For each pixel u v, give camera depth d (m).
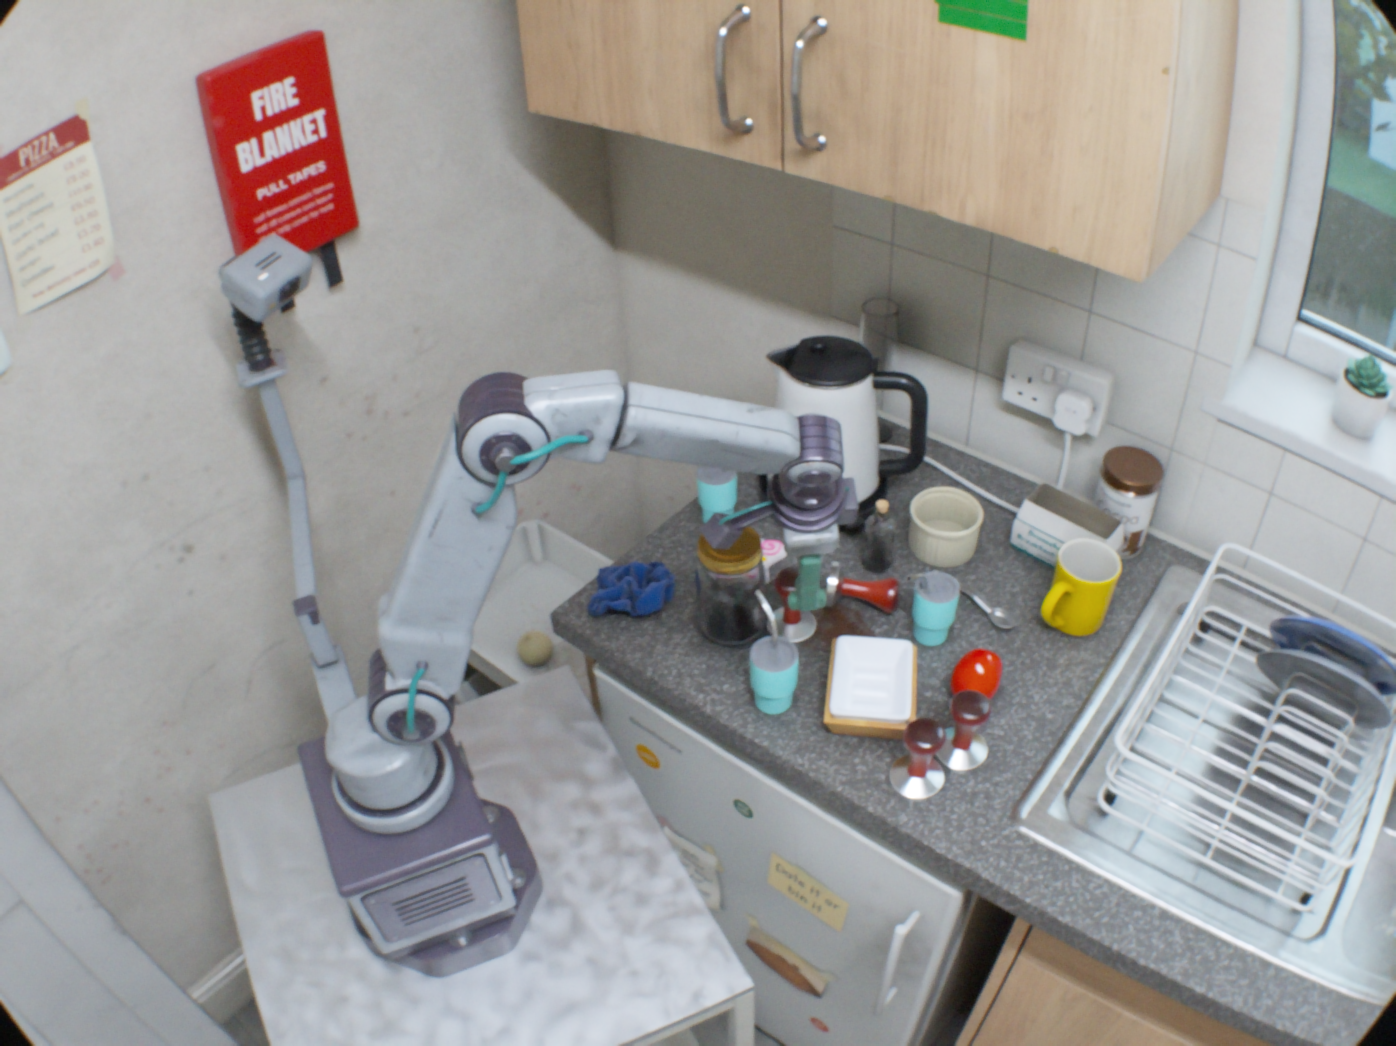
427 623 0.837
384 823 0.939
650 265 1.770
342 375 1.454
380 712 0.875
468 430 0.726
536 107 1.276
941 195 0.968
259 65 1.094
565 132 1.597
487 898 1.009
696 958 1.065
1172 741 1.060
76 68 0.920
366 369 1.485
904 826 1.033
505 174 1.539
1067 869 0.975
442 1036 0.992
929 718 1.033
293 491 1.233
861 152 1.001
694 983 1.041
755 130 1.073
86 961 1.197
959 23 0.847
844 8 0.916
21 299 0.991
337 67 1.225
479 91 1.428
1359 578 1.146
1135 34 0.741
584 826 1.205
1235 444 1.197
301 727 1.653
